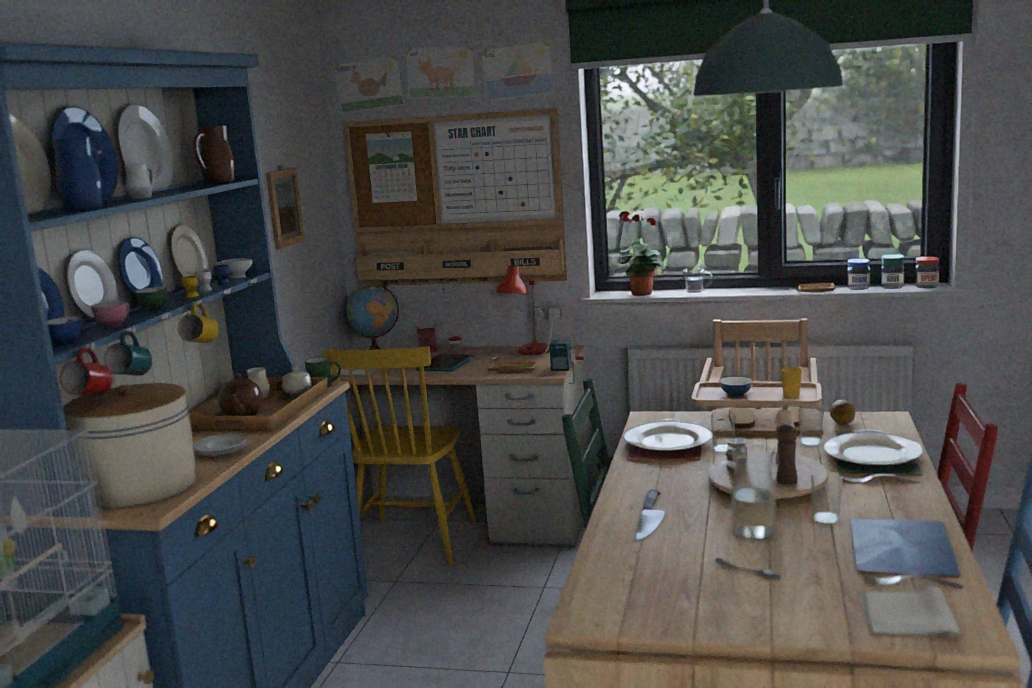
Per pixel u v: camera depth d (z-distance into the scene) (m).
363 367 3.982
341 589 3.587
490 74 4.381
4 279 2.405
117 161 3.025
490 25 4.333
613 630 2.105
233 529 2.848
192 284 3.135
